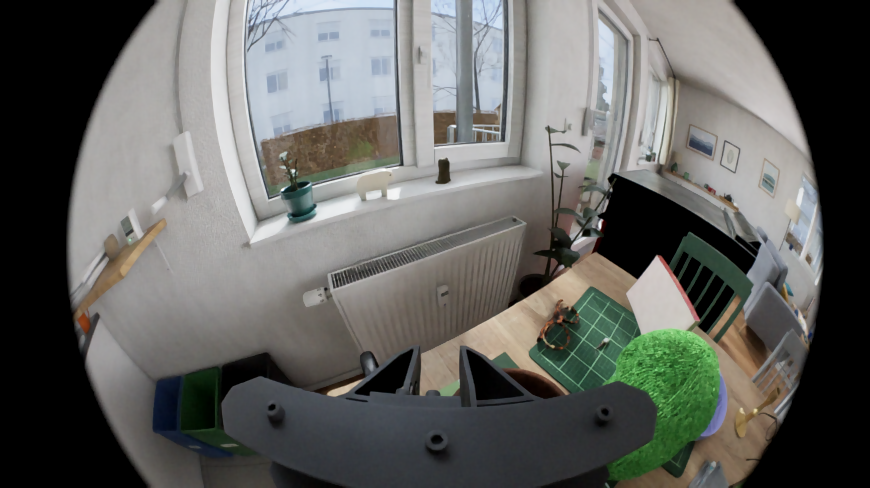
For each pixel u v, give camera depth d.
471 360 0.103
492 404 0.072
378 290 0.699
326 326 0.803
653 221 0.795
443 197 0.800
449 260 0.793
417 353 0.099
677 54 0.959
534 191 1.050
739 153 1.118
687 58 0.882
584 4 0.573
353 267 0.699
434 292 0.838
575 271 0.587
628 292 0.479
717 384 0.101
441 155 0.835
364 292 0.673
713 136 1.499
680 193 0.806
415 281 0.763
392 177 0.677
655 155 2.231
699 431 0.088
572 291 0.523
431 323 0.929
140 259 0.256
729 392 0.155
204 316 0.483
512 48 0.716
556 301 0.499
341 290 0.621
